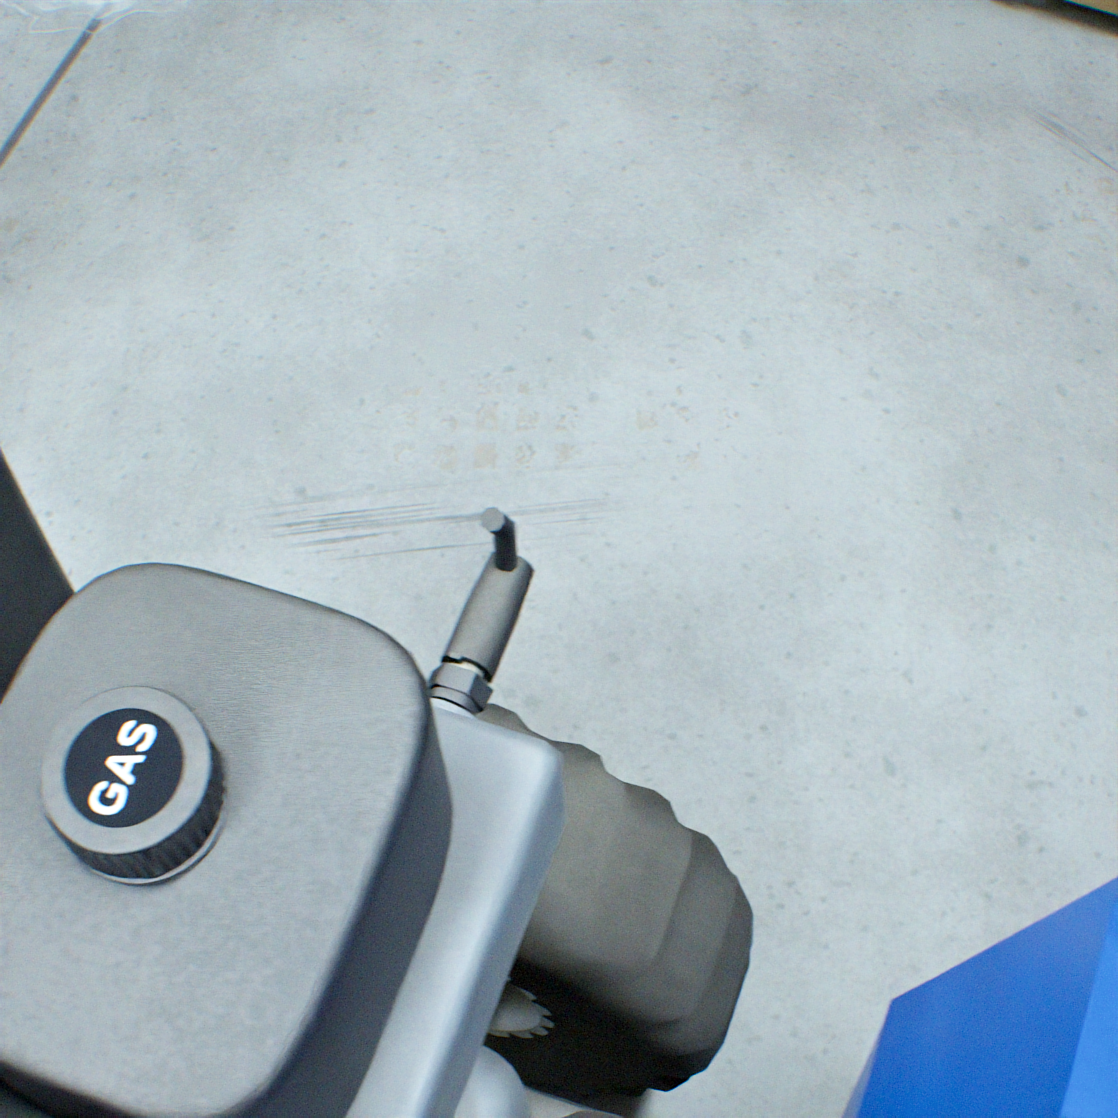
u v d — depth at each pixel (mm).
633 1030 896
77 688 476
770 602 1281
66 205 1441
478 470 1325
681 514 1310
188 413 1347
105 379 1362
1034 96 1502
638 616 1276
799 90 1495
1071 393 1362
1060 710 1250
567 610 1277
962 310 1393
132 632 484
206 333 1379
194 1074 437
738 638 1269
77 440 1338
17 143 1476
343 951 455
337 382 1358
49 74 1514
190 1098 436
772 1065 1146
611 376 1361
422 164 1453
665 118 1477
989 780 1228
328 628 488
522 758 575
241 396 1353
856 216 1433
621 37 1521
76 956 444
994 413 1352
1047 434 1345
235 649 482
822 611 1279
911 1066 480
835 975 1171
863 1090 521
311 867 458
